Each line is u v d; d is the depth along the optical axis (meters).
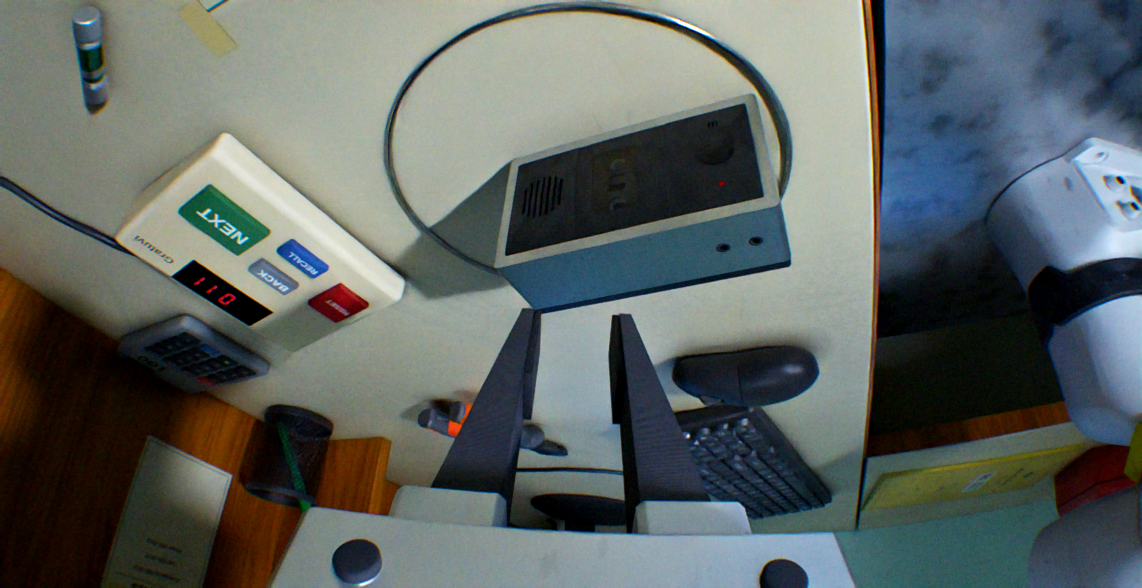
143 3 0.202
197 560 0.538
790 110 0.245
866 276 0.346
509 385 0.128
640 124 0.257
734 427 0.519
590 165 0.253
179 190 0.267
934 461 0.679
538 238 0.243
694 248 0.227
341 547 0.065
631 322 0.159
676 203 0.222
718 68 0.230
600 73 0.237
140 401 0.522
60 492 0.417
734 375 0.411
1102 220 0.386
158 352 0.472
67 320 0.459
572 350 0.447
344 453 0.677
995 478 0.747
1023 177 0.452
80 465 0.443
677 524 0.089
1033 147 0.424
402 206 0.315
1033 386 1.050
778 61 0.224
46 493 0.403
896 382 1.194
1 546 0.347
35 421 0.410
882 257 0.572
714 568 0.068
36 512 0.389
